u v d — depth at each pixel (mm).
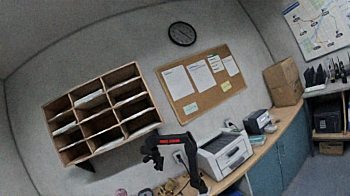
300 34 1105
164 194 892
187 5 1460
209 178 913
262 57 1627
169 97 1226
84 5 880
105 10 1089
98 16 1113
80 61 1093
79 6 855
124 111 1130
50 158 880
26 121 855
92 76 1105
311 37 977
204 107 1288
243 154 877
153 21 1321
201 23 1457
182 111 1233
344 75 560
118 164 1046
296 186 871
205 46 1414
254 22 1690
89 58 1119
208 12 1517
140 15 1299
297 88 1214
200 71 1334
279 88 1309
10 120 777
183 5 1446
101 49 1157
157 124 880
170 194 905
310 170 896
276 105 1423
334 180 492
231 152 828
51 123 754
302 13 941
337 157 663
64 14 823
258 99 1491
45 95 960
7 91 800
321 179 661
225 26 1542
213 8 1553
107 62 1155
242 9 1712
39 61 973
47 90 972
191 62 1327
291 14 1087
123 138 856
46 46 993
